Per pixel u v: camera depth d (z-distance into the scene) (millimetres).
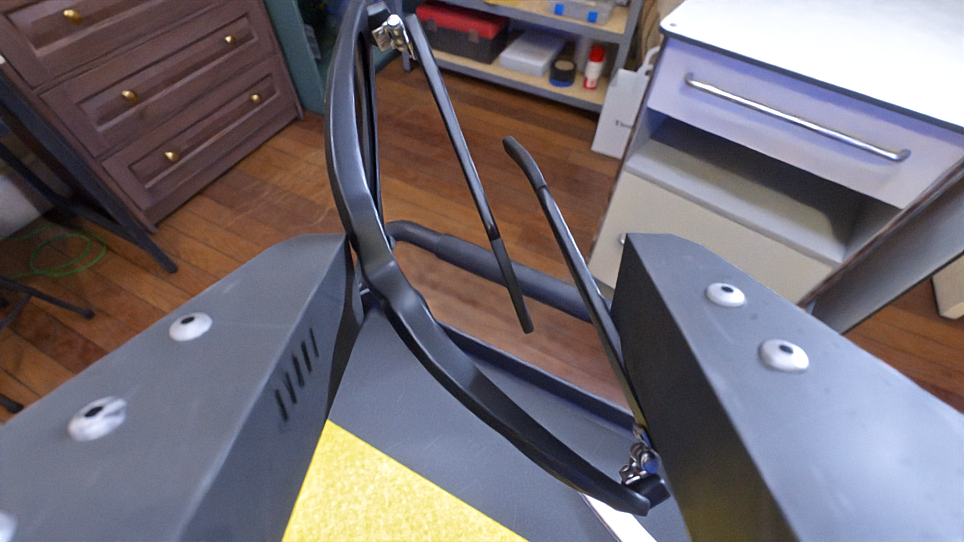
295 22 1637
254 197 1648
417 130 1912
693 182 845
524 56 1983
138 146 1374
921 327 1346
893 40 641
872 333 1331
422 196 1663
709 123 721
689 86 704
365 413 385
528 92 2105
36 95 1110
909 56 613
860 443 52
